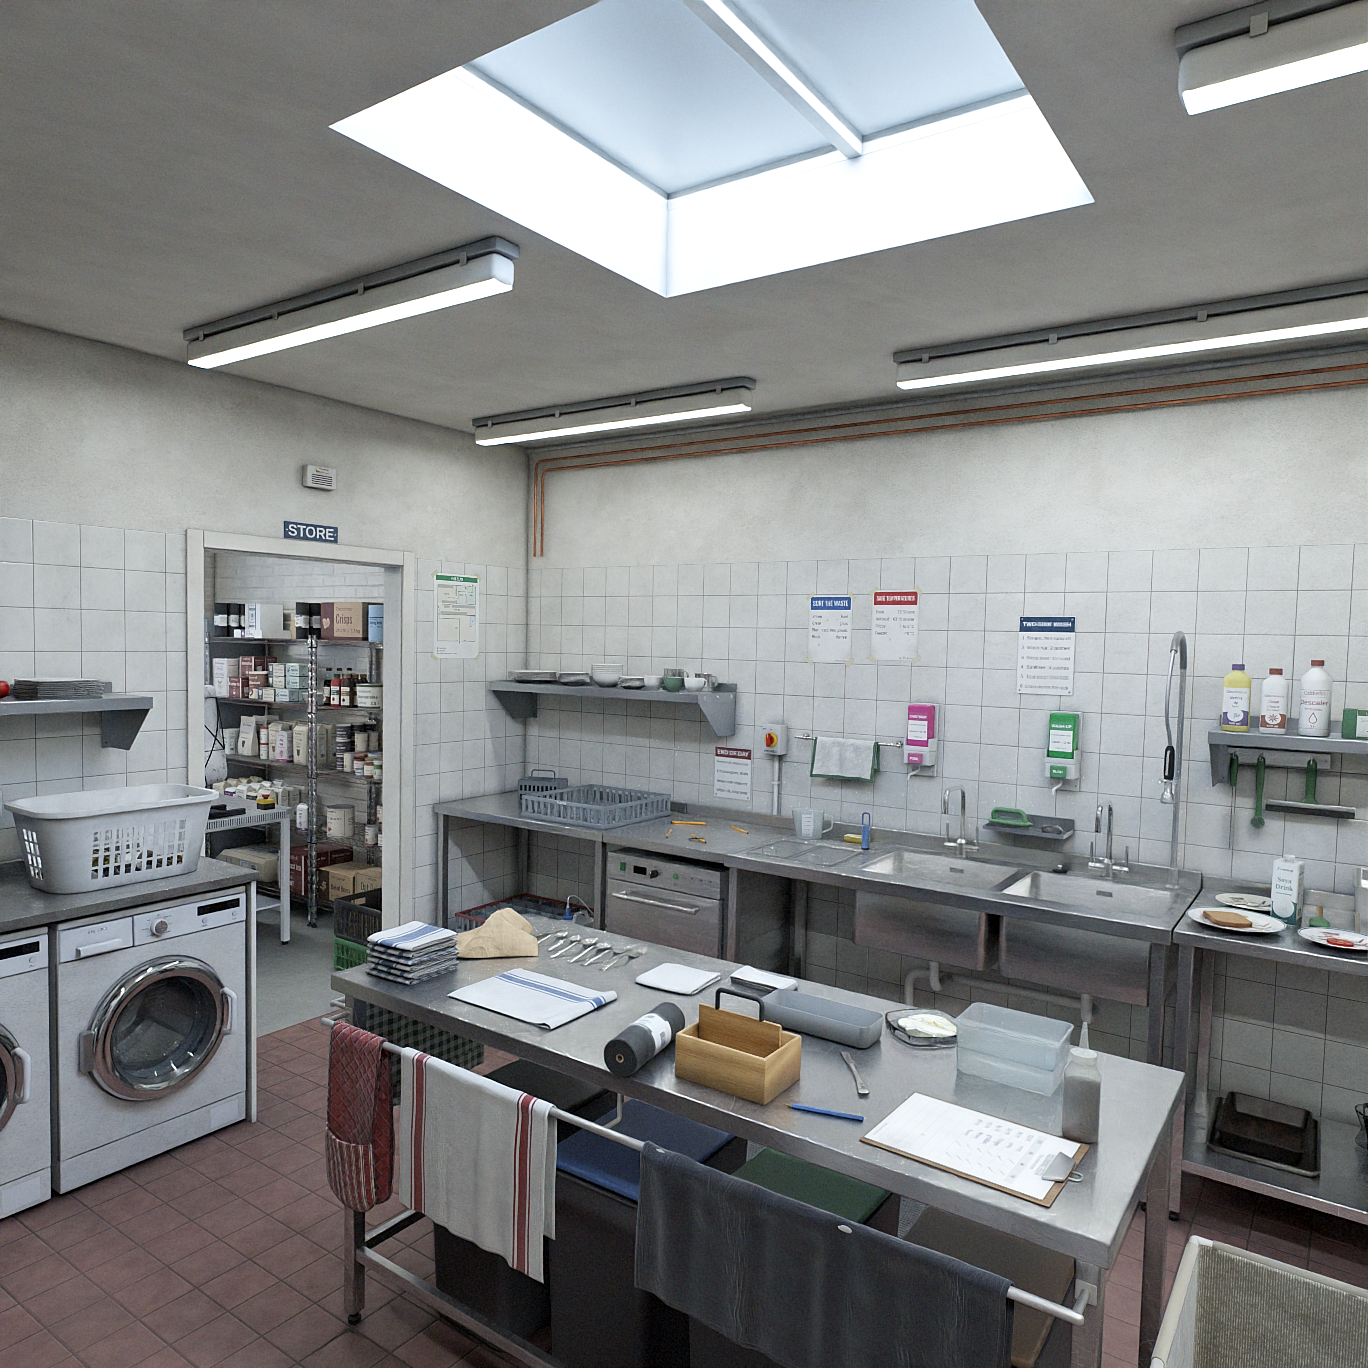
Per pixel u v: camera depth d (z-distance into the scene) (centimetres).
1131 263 257.0
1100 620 365.0
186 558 377.8
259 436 400.6
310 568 642.4
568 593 514.8
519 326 320.6
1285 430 329.6
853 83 229.8
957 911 345.2
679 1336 225.2
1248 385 335.3
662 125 250.5
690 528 469.2
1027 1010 385.0
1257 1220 300.9
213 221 243.3
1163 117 186.1
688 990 232.9
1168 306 288.6
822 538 429.4
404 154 211.6
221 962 336.4
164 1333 242.5
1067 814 374.0
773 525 443.2
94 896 305.9
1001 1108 178.9
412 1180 218.3
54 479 339.5
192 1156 324.0
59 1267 266.5
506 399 420.4
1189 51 158.9
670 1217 175.7
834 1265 158.2
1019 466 380.1
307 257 265.4
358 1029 229.4
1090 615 366.9
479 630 504.7
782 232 267.6
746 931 408.3
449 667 489.4
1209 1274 183.3
